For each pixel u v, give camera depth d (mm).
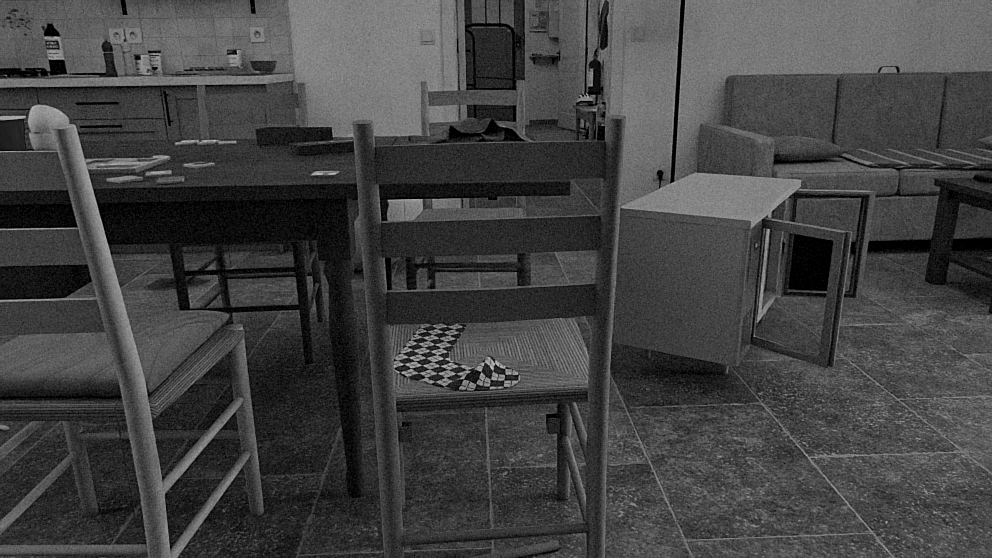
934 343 2568
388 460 1183
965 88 4180
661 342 2216
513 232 1052
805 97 4152
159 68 4016
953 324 2745
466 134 2021
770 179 2629
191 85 3614
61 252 1036
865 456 1854
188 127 3669
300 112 2620
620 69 4220
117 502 1699
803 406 2121
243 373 1538
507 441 1947
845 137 4219
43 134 1767
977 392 2194
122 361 1105
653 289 2184
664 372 2360
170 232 1504
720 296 2082
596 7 9382
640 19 4155
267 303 3077
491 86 10848
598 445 1212
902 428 1990
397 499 1209
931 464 1814
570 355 1355
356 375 1619
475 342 1422
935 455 1854
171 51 4085
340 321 1563
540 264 3606
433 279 2812
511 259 3702
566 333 1462
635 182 4434
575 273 3450
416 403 1198
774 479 1758
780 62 4261
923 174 3572
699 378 2313
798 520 1603
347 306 1563
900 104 4186
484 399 1208
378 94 4213
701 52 4224
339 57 4143
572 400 1226
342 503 1684
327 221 1492
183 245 2296
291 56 4121
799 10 4179
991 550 1499
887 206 3614
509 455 1879
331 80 4179
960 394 2183
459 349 1389
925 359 2435
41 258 1035
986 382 2260
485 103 2664
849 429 1988
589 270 3495
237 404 1523
